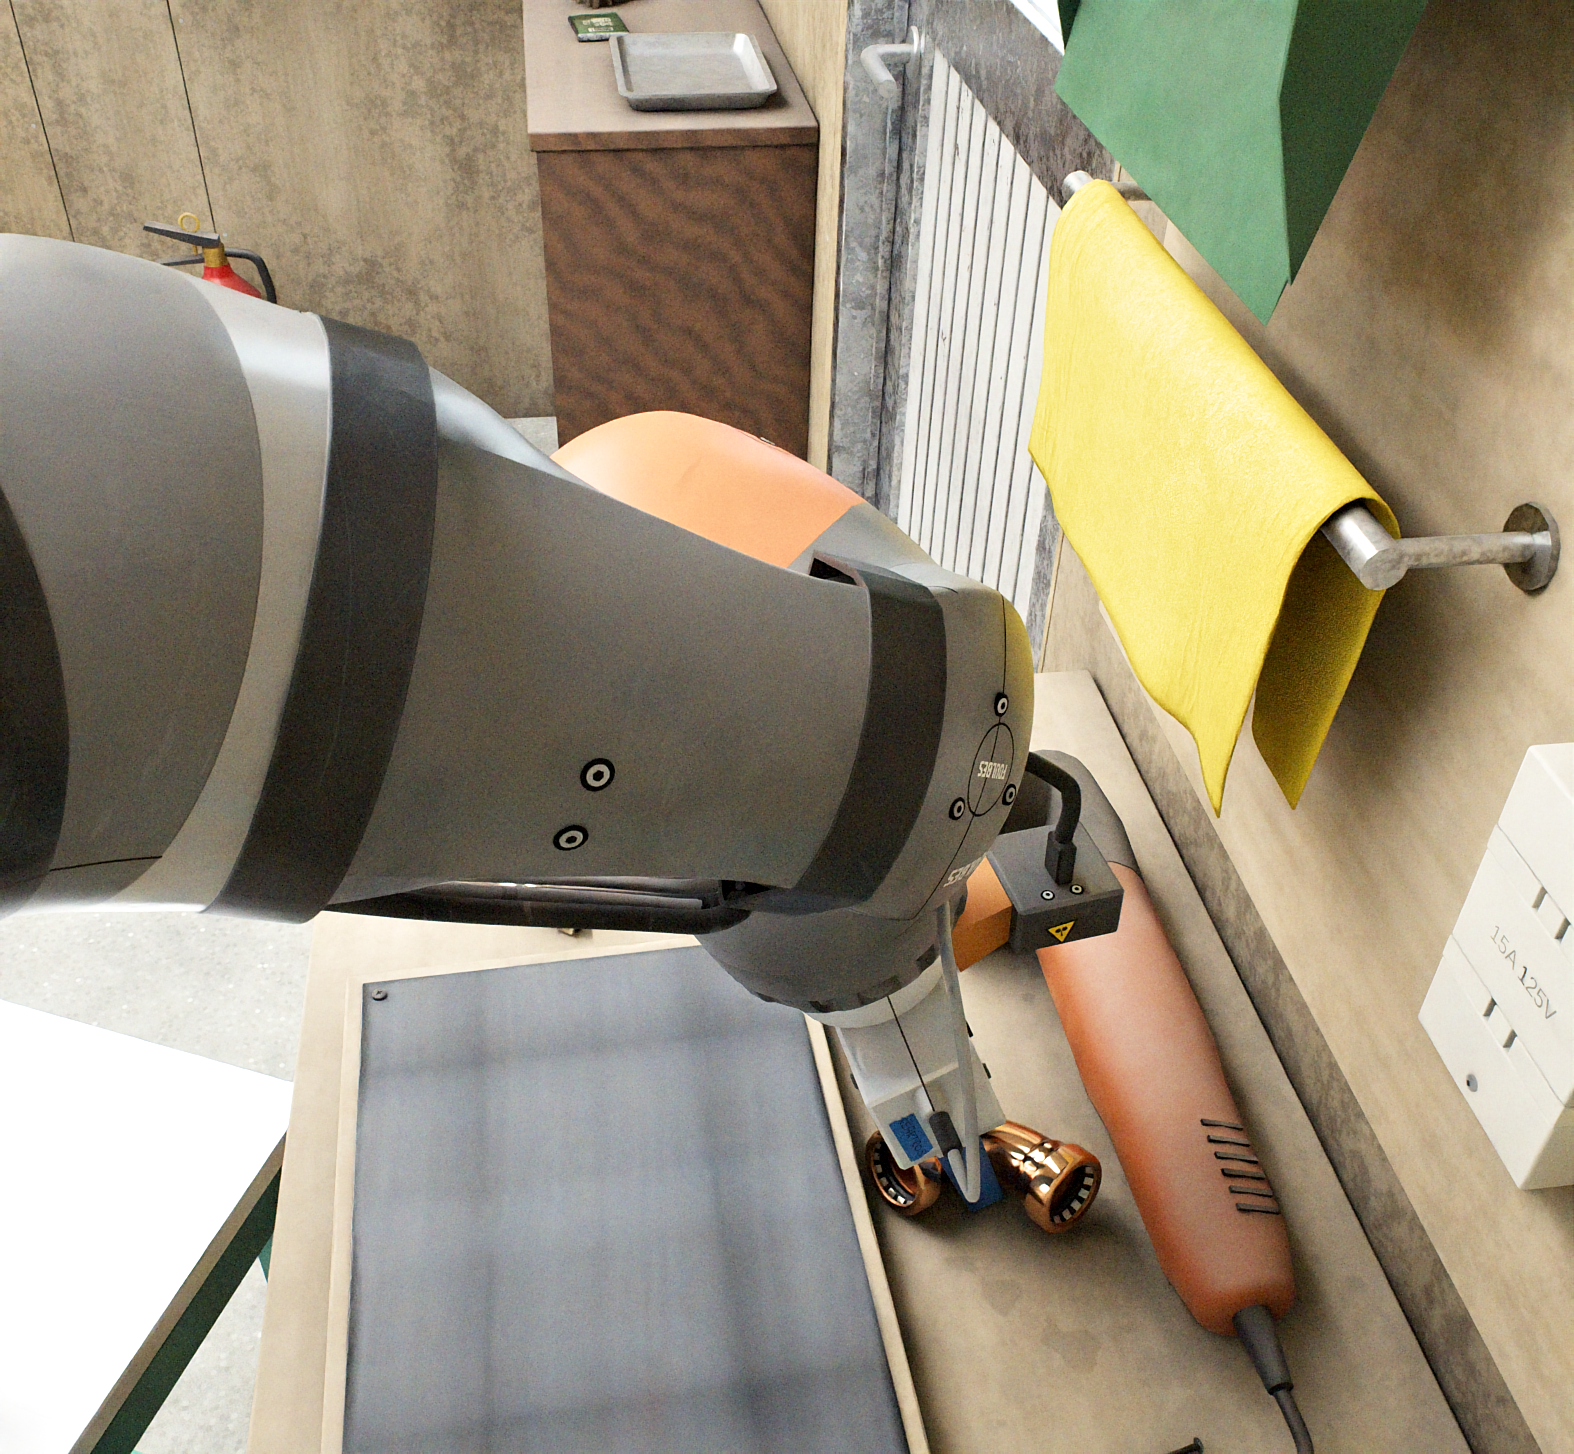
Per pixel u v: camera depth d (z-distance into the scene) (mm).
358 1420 575
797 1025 726
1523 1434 574
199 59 2557
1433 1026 522
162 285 299
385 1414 577
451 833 341
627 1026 723
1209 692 594
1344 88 441
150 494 271
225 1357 1523
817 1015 569
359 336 334
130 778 278
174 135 2625
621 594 346
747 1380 590
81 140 2609
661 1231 639
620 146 1828
